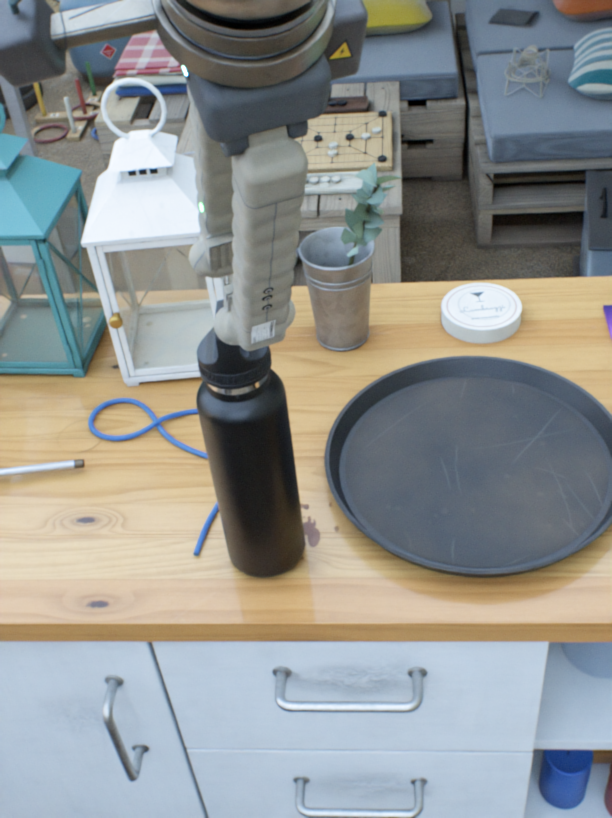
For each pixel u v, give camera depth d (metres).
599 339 1.087
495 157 2.654
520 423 0.985
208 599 0.853
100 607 0.855
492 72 2.927
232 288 0.542
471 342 1.100
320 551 0.884
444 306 1.124
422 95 2.995
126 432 1.028
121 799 1.086
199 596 0.856
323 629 0.830
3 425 1.052
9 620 0.851
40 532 0.928
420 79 2.959
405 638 0.833
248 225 0.427
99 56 3.851
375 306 1.167
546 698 1.051
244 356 0.712
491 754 0.978
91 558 0.899
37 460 1.005
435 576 0.853
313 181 2.289
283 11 0.321
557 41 3.070
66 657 0.899
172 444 1.008
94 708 0.958
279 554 0.841
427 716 0.936
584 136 2.601
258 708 0.942
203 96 0.359
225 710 0.947
